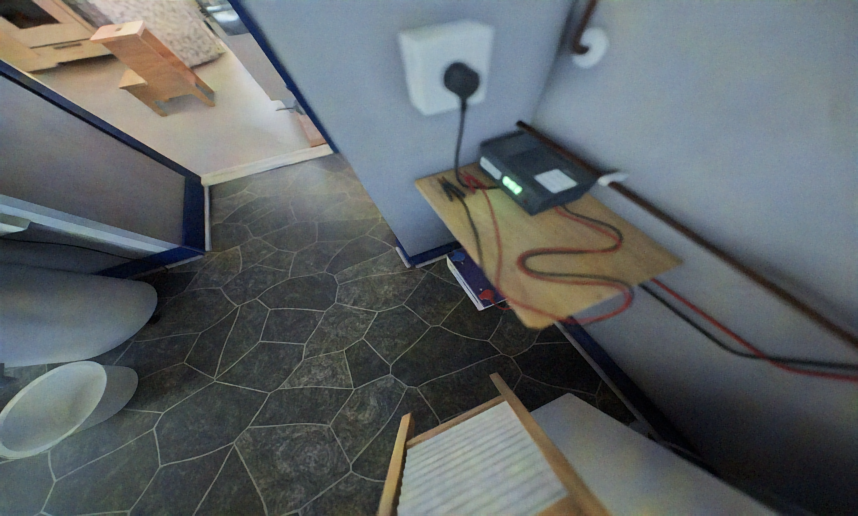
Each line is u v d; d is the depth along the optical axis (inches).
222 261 38.38
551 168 14.10
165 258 36.48
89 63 96.45
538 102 15.27
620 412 25.02
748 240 9.80
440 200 15.95
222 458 24.51
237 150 56.03
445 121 13.80
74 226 27.06
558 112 14.38
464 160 17.86
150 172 38.70
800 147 7.45
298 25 7.83
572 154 13.86
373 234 39.96
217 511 22.36
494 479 14.12
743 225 9.68
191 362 29.93
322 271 36.42
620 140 12.10
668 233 12.52
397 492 15.61
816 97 6.75
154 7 74.70
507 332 30.09
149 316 31.85
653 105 10.13
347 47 8.87
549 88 14.03
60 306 24.71
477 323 30.90
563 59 12.40
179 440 25.53
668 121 9.98
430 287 34.05
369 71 9.89
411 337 30.32
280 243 39.86
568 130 14.45
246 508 22.38
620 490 12.42
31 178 24.37
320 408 26.53
